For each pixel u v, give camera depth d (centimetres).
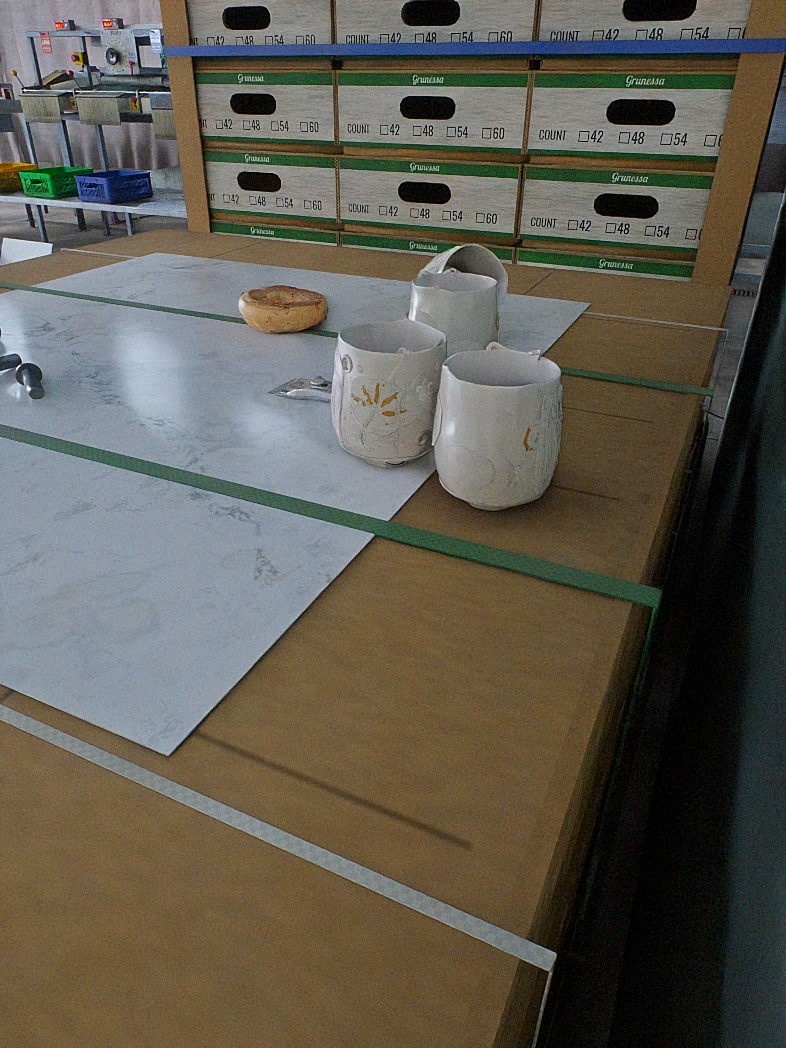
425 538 41.8
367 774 27.9
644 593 37.4
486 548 40.9
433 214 114.9
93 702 30.7
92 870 24.4
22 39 648.8
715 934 39.9
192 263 103.9
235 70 117.4
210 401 59.5
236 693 31.5
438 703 31.0
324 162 118.4
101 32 459.6
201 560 39.8
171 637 34.3
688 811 66.7
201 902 23.5
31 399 59.6
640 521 44.0
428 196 148.2
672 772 95.3
